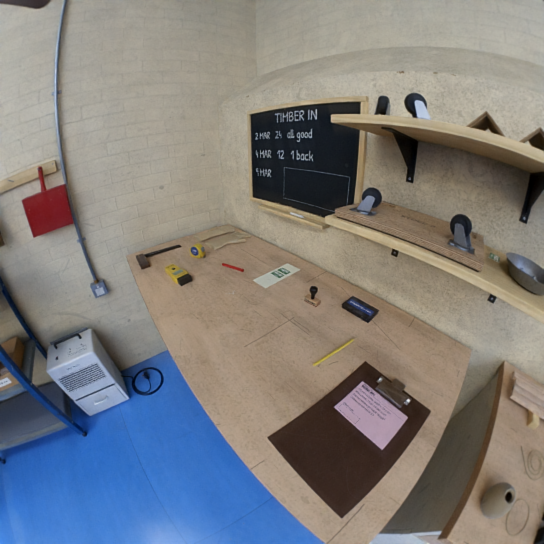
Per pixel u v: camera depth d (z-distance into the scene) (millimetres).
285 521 654
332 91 617
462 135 238
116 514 561
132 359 1458
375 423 384
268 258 1043
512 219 343
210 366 543
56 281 937
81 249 989
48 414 813
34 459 628
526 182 278
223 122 1162
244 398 466
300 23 758
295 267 967
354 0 494
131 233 1157
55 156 712
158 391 1315
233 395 472
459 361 481
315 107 687
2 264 675
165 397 1281
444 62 344
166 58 810
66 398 954
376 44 583
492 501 113
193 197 1319
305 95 704
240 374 524
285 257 1049
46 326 951
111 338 1292
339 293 803
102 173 917
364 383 477
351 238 810
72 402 1102
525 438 197
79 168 825
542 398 230
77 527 393
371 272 787
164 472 850
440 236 392
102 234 1044
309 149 791
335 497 262
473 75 268
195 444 1025
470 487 187
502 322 421
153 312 720
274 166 972
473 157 379
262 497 774
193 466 907
